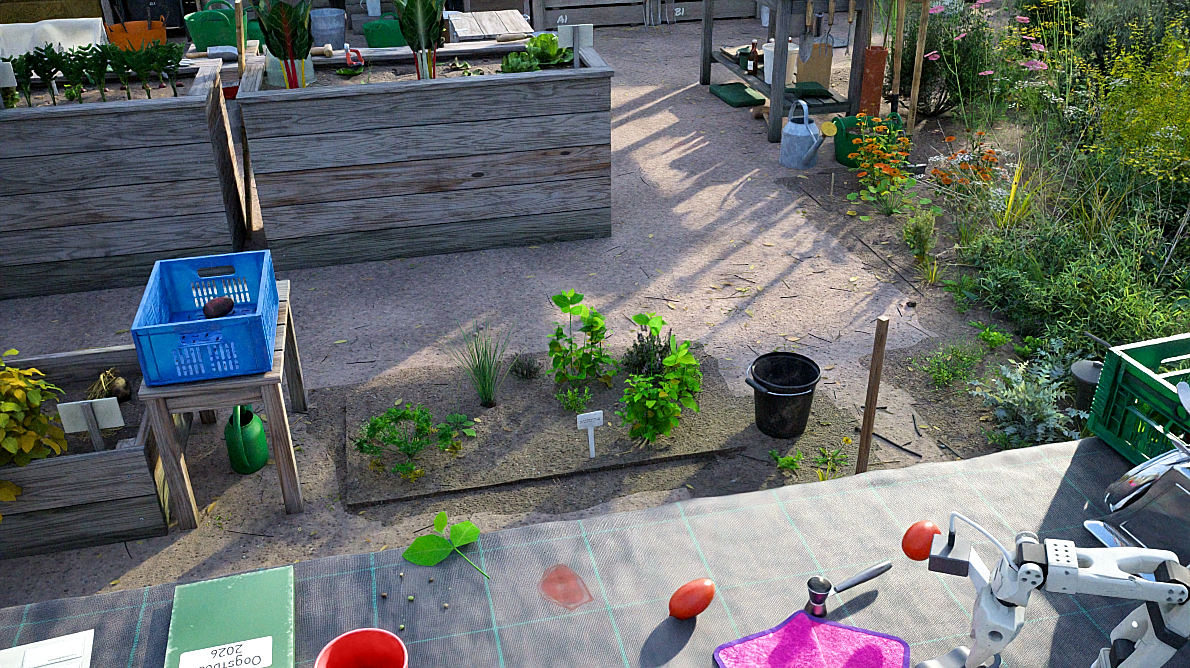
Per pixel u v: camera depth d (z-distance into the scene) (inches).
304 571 55.42
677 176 195.52
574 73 155.23
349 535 104.42
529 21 304.61
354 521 106.36
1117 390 62.90
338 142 152.63
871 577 53.36
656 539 57.45
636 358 128.21
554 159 161.66
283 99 147.33
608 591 53.85
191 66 161.89
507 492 110.14
